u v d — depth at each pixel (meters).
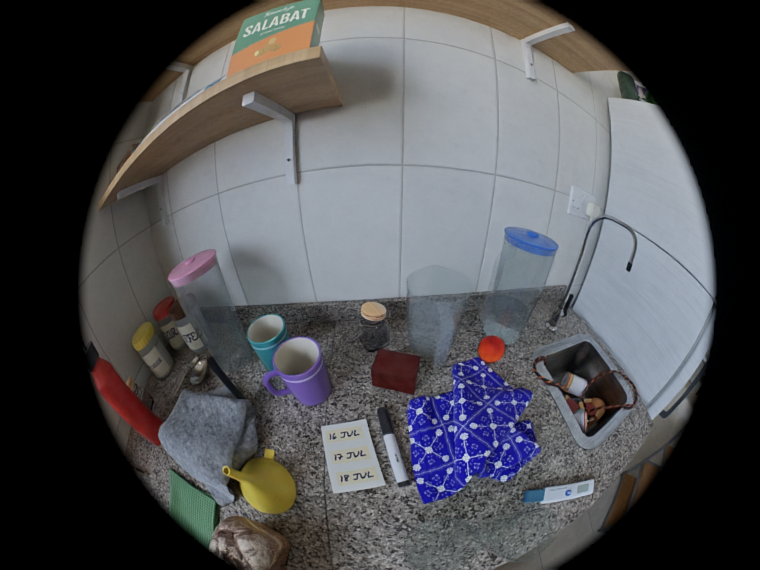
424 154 0.339
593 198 0.394
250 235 0.371
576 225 0.451
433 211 0.404
